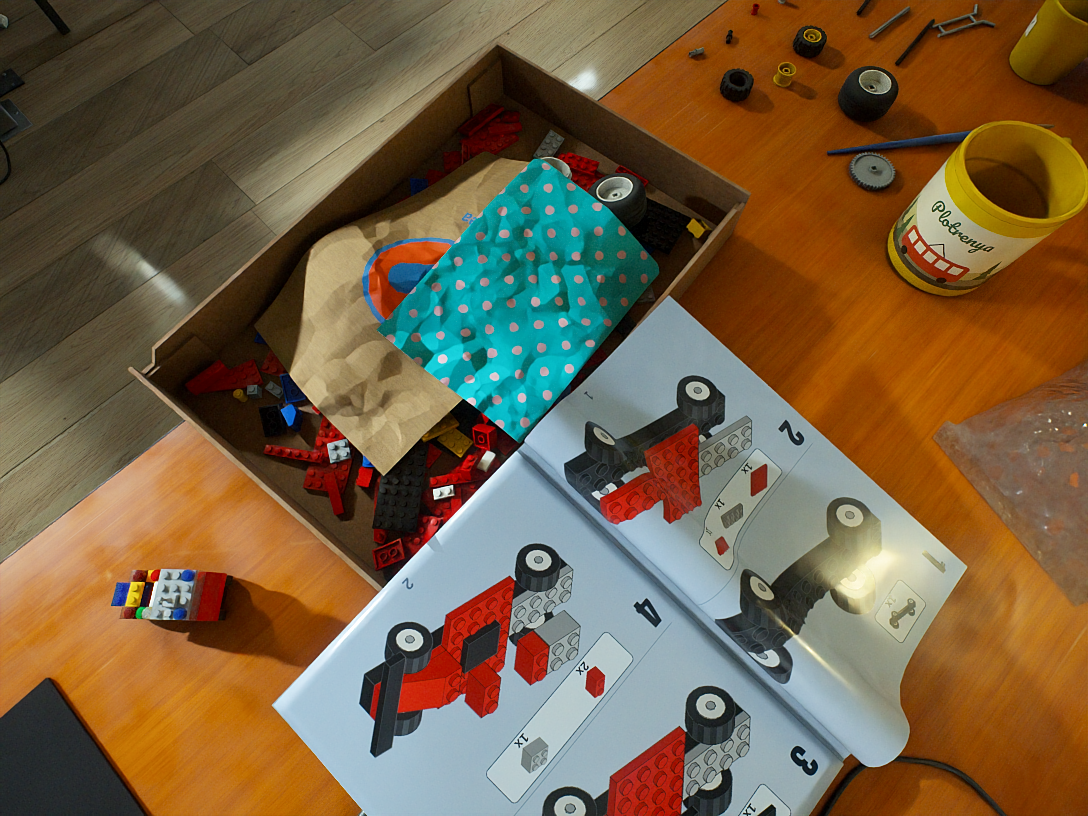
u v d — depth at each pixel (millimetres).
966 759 407
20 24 1643
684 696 386
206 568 445
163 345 449
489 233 490
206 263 1393
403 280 480
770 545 415
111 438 1248
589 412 406
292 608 436
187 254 1400
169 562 446
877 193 566
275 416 474
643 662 387
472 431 479
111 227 1424
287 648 427
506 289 483
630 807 367
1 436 1248
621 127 531
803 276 535
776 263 539
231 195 1458
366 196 532
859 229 552
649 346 443
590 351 479
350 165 1492
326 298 474
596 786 368
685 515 381
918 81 614
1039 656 430
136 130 1523
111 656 424
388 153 521
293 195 1460
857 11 643
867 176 566
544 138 580
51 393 1281
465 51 1625
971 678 424
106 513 458
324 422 476
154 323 1339
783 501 428
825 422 488
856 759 407
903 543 433
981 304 527
